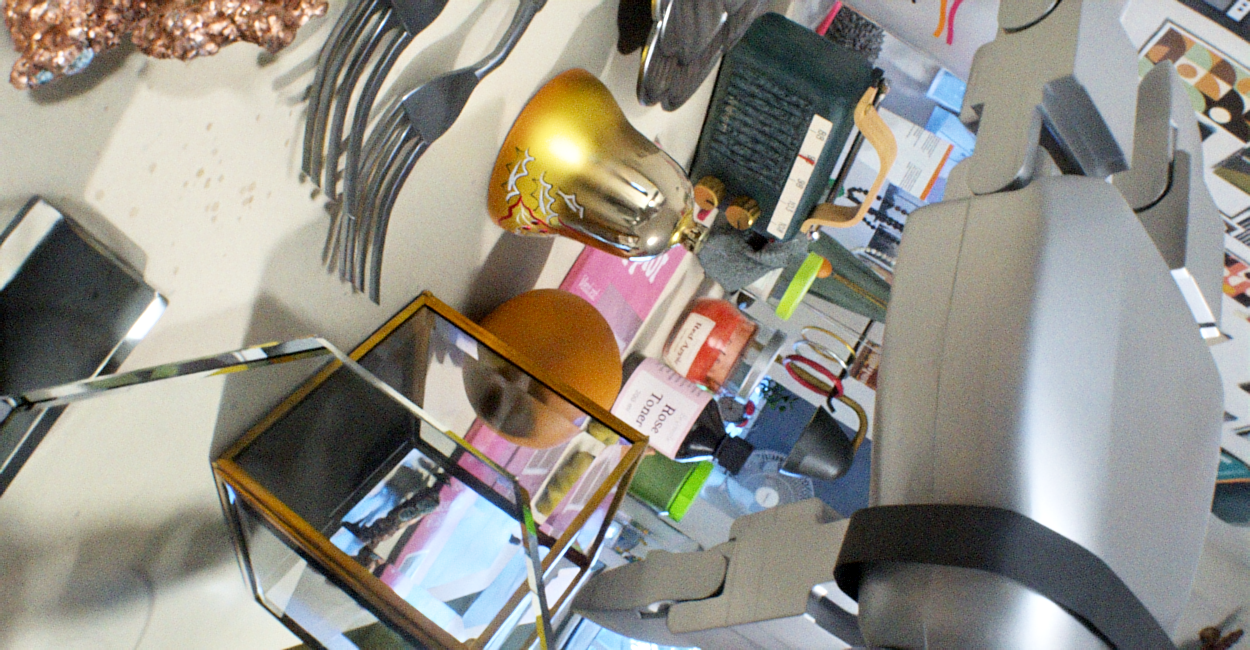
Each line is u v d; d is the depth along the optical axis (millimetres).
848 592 140
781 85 471
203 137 177
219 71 171
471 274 347
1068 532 112
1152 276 134
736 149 519
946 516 115
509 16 263
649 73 344
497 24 259
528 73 295
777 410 2617
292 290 240
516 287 401
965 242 135
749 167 523
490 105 284
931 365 129
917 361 132
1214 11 664
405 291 304
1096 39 151
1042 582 106
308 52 193
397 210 269
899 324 139
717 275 742
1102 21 155
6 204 140
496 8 254
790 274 995
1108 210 130
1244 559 1984
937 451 124
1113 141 150
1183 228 171
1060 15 153
